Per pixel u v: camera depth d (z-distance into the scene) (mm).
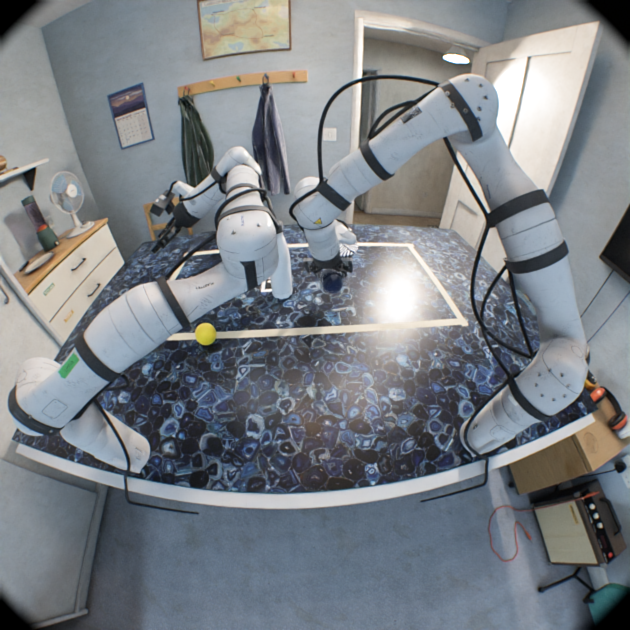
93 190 1384
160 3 610
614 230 550
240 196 362
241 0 688
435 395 551
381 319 745
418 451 455
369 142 319
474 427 418
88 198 1371
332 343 680
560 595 412
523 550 628
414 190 3111
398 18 782
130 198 1509
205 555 732
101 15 551
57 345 760
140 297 273
